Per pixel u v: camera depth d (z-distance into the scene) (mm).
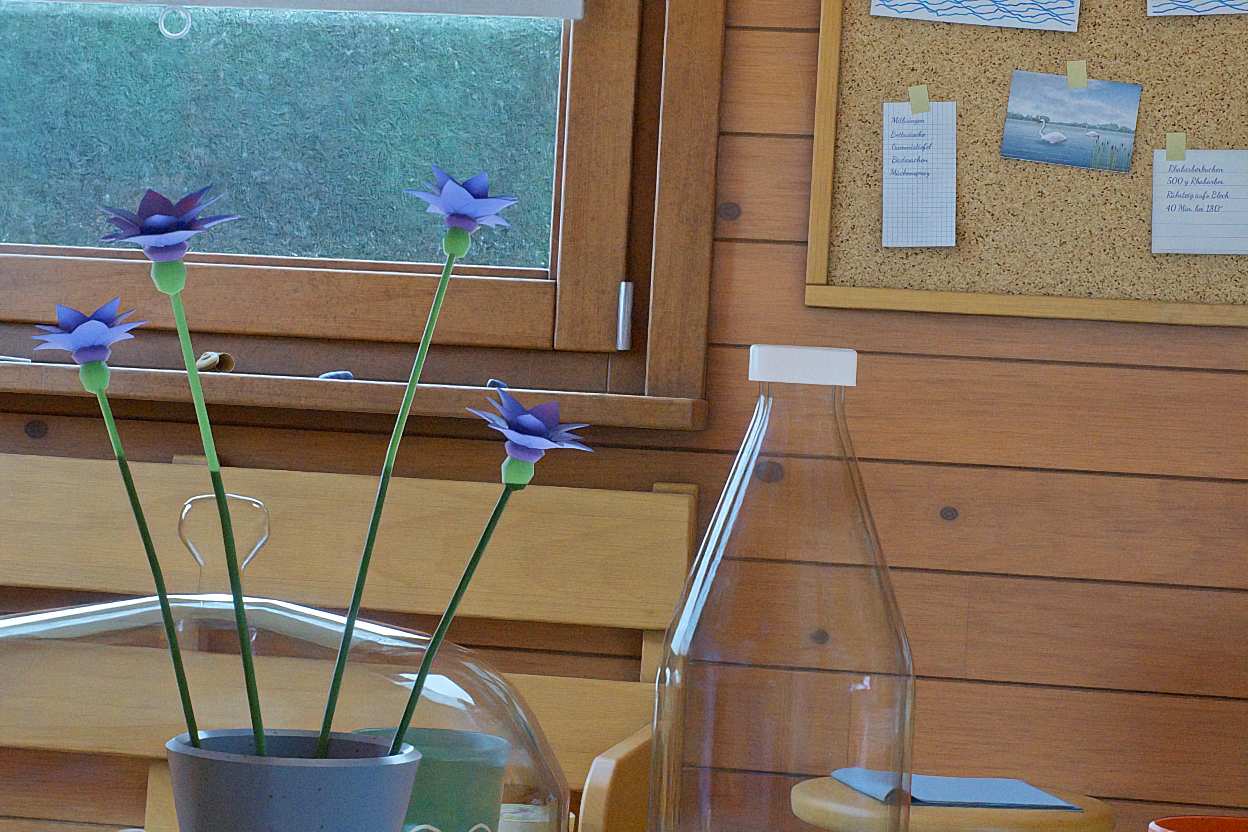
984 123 2955
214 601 3101
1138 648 2940
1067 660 2952
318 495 3026
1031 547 2958
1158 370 2938
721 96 3012
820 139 2975
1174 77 2923
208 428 604
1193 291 2920
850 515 2989
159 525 3052
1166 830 1148
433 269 3106
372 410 2962
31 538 3074
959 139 2959
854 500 2988
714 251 3013
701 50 3000
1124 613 2942
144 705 3040
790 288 3000
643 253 3075
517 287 3077
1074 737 2950
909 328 2979
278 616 3090
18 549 3075
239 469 3043
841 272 2978
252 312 3125
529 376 3095
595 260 3063
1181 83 2922
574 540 2979
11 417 3140
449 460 3059
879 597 2984
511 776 2972
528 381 3095
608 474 3031
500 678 2981
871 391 2986
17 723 3062
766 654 3003
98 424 3124
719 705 3011
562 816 2717
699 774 3014
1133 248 2930
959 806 2639
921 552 2977
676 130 3004
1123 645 2942
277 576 3027
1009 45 2951
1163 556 2936
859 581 2987
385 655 3070
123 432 3119
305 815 632
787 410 3000
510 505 2992
